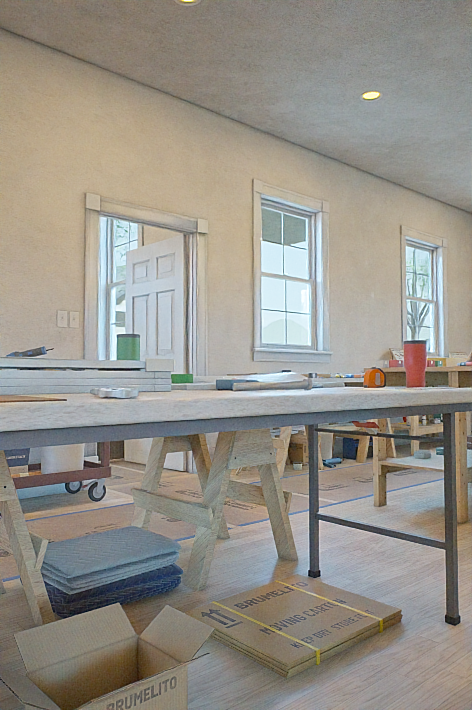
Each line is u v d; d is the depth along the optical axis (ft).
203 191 16.235
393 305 22.351
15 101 12.759
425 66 14.184
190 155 15.971
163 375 5.317
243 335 17.063
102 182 14.126
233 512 11.190
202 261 16.064
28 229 12.856
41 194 13.084
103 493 12.285
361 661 5.299
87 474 11.896
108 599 6.427
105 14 12.128
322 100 15.909
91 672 4.409
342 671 5.120
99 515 10.973
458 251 25.947
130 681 4.632
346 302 20.397
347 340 20.361
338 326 20.052
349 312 20.492
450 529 6.130
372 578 7.492
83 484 13.423
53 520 10.594
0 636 5.831
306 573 7.689
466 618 6.240
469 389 6.021
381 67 14.225
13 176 12.673
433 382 13.080
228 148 16.919
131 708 3.875
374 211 21.720
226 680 4.972
